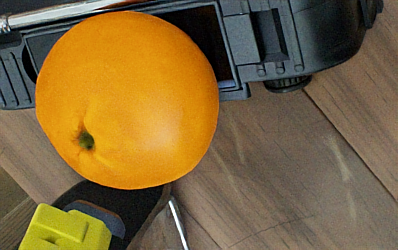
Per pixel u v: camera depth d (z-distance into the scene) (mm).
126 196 376
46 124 206
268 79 226
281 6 211
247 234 389
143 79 194
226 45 224
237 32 221
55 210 135
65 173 416
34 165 422
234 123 357
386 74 315
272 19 224
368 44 311
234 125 358
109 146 193
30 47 252
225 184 378
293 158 355
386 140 331
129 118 193
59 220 133
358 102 327
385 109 323
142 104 194
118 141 193
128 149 195
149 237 337
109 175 202
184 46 204
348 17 220
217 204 387
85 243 131
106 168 200
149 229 338
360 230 361
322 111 336
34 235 130
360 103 327
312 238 375
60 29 244
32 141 413
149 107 194
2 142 423
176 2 224
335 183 353
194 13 222
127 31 199
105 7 233
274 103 343
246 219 385
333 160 347
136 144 195
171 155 202
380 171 340
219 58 227
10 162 429
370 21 238
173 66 198
